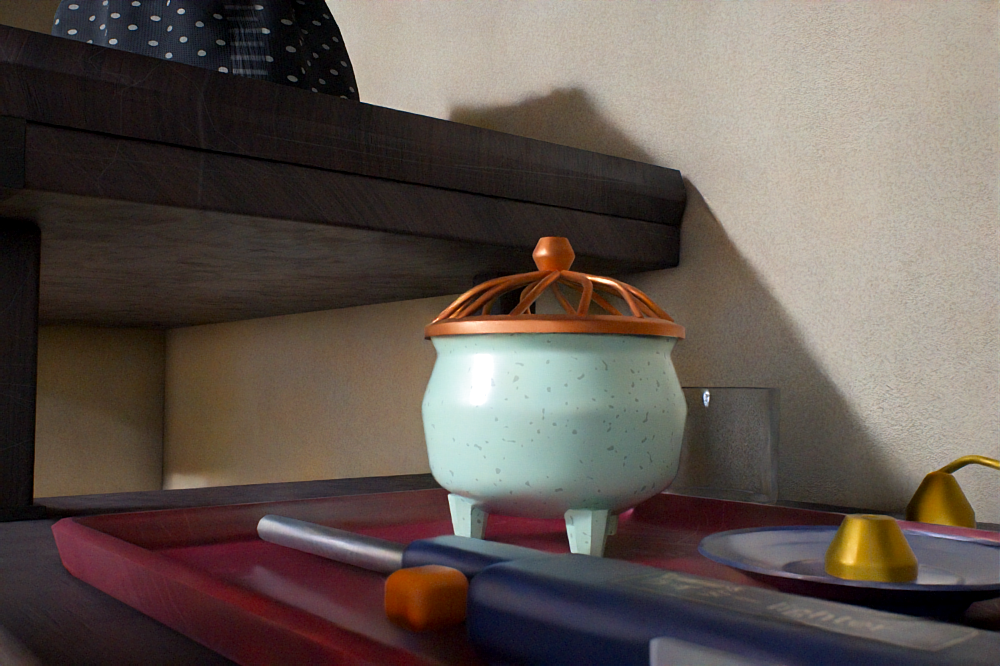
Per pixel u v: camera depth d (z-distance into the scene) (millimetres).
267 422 1043
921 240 472
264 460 1045
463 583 203
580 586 171
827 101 516
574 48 676
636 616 157
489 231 497
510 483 299
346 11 938
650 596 161
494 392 300
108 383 1249
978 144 452
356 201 449
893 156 485
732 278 561
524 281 325
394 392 844
